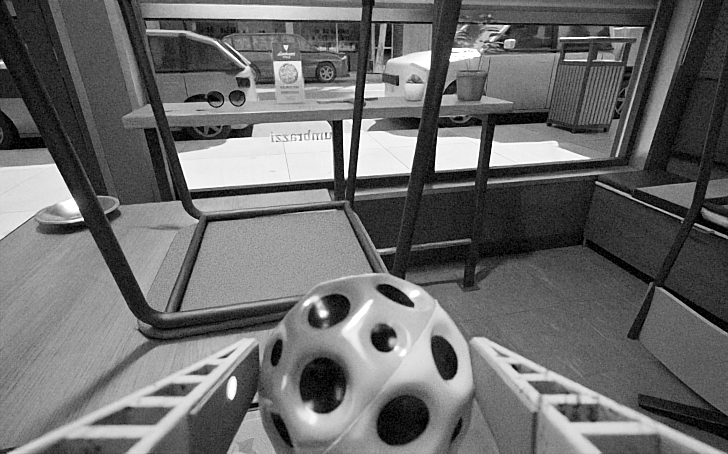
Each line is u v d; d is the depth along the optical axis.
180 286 0.582
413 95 1.552
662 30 2.011
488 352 0.109
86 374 0.471
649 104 2.158
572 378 1.417
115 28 1.377
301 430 0.098
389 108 1.416
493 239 2.193
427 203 1.990
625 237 2.025
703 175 0.870
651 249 1.888
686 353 0.910
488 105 1.504
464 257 2.188
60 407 0.428
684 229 0.925
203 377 0.091
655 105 2.125
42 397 0.440
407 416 0.103
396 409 0.102
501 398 0.094
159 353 0.503
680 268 1.758
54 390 0.449
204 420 0.081
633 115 2.211
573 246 2.350
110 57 1.412
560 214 2.235
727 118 1.883
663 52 2.052
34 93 0.360
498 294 1.896
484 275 2.053
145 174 1.607
